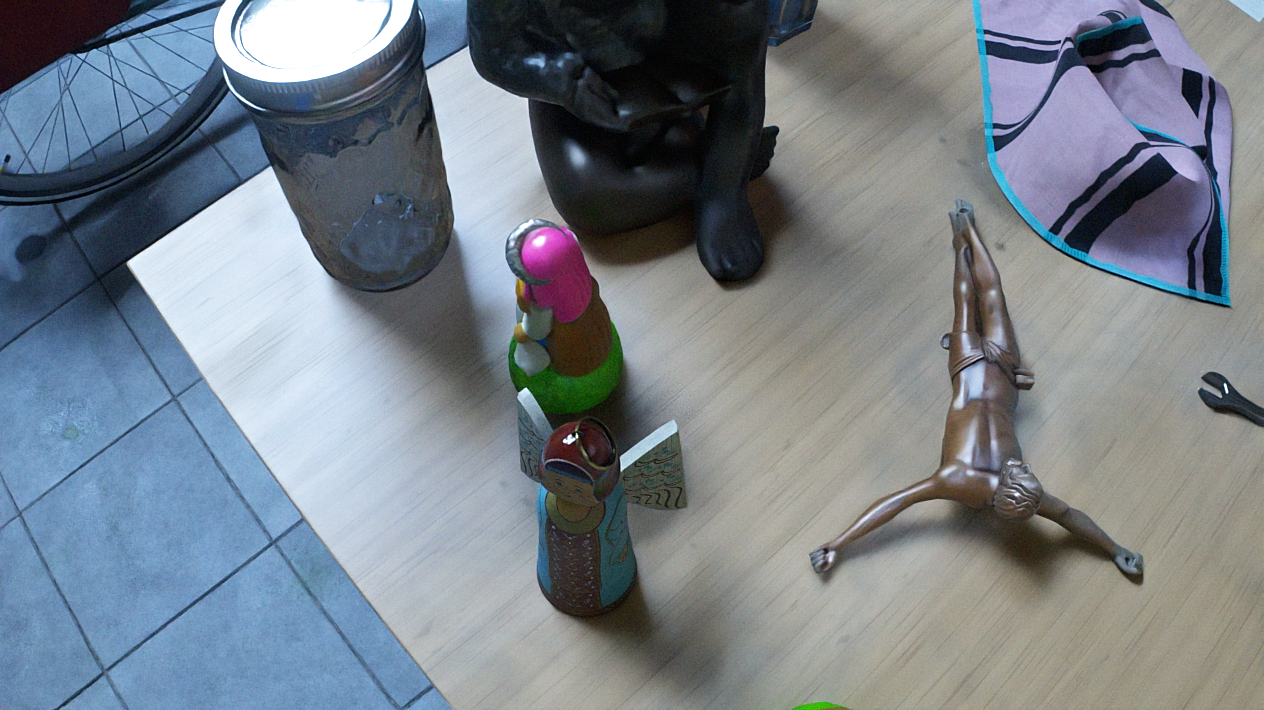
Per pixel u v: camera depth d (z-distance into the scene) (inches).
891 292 15.78
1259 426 14.44
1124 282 15.93
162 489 50.58
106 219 60.35
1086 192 15.65
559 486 9.92
